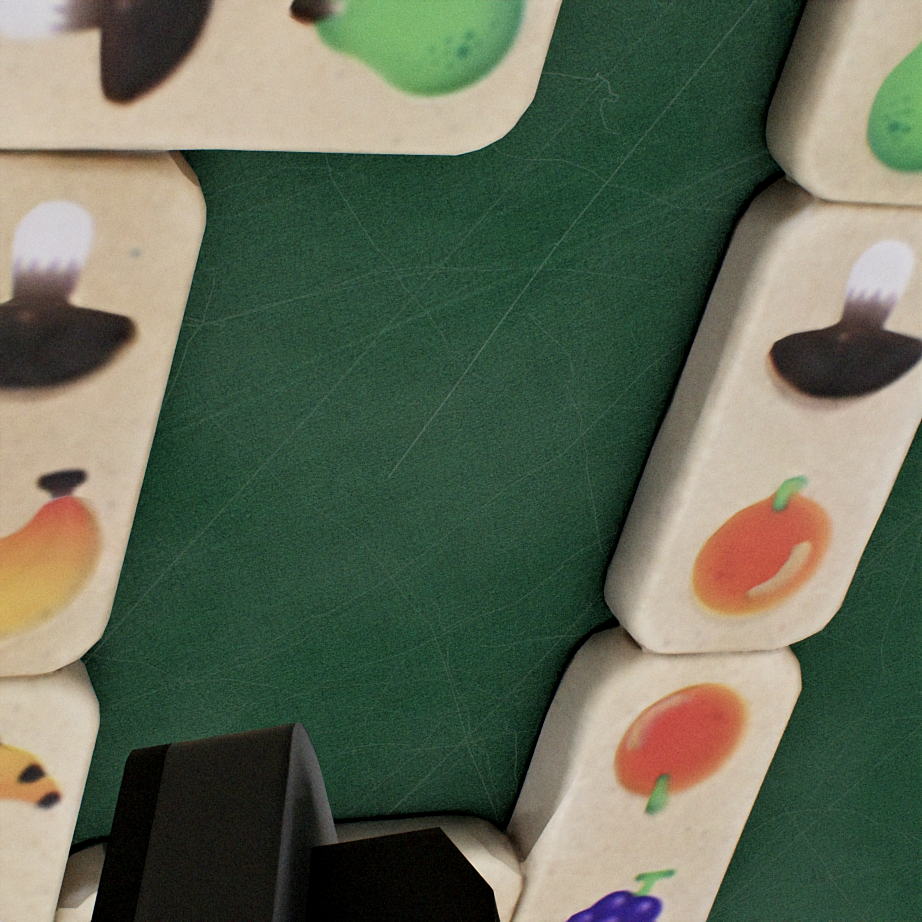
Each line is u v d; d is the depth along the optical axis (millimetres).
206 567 364
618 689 396
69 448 328
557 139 342
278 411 352
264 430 353
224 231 330
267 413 351
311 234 336
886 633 432
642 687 398
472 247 348
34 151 301
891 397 382
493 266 351
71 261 312
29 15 290
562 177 346
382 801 409
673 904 435
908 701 446
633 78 341
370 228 339
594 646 401
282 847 92
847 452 385
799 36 344
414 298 349
